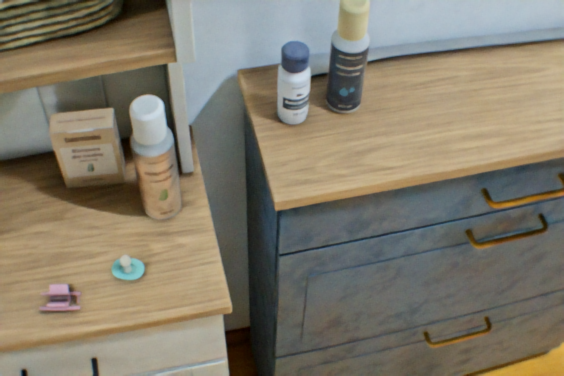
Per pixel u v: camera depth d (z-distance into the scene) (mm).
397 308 1362
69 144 1042
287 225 1055
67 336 975
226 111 1223
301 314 1290
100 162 1083
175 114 1033
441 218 1142
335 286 1232
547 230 1194
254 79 1117
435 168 1019
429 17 1154
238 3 1048
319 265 1167
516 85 1123
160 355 1100
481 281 1362
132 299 1008
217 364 1162
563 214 1237
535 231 1188
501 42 1156
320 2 1081
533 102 1102
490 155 1035
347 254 1160
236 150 1308
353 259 1177
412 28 1166
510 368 1876
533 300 1515
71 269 1034
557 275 1438
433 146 1043
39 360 1032
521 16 1197
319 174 1010
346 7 936
